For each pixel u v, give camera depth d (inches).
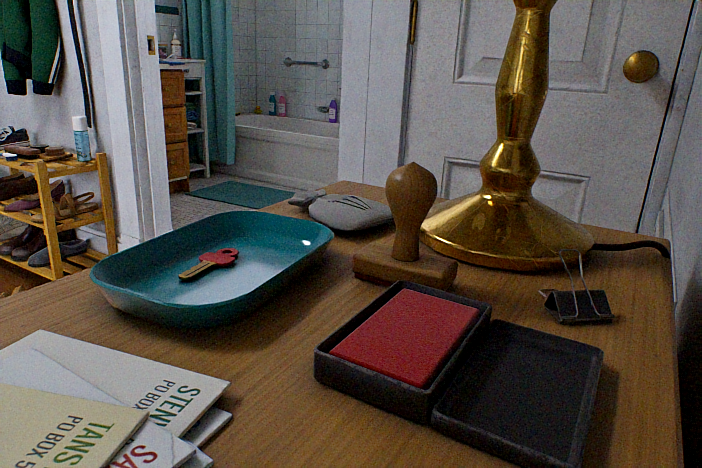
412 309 10.19
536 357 9.50
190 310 9.49
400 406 7.84
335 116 164.14
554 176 46.42
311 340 9.94
